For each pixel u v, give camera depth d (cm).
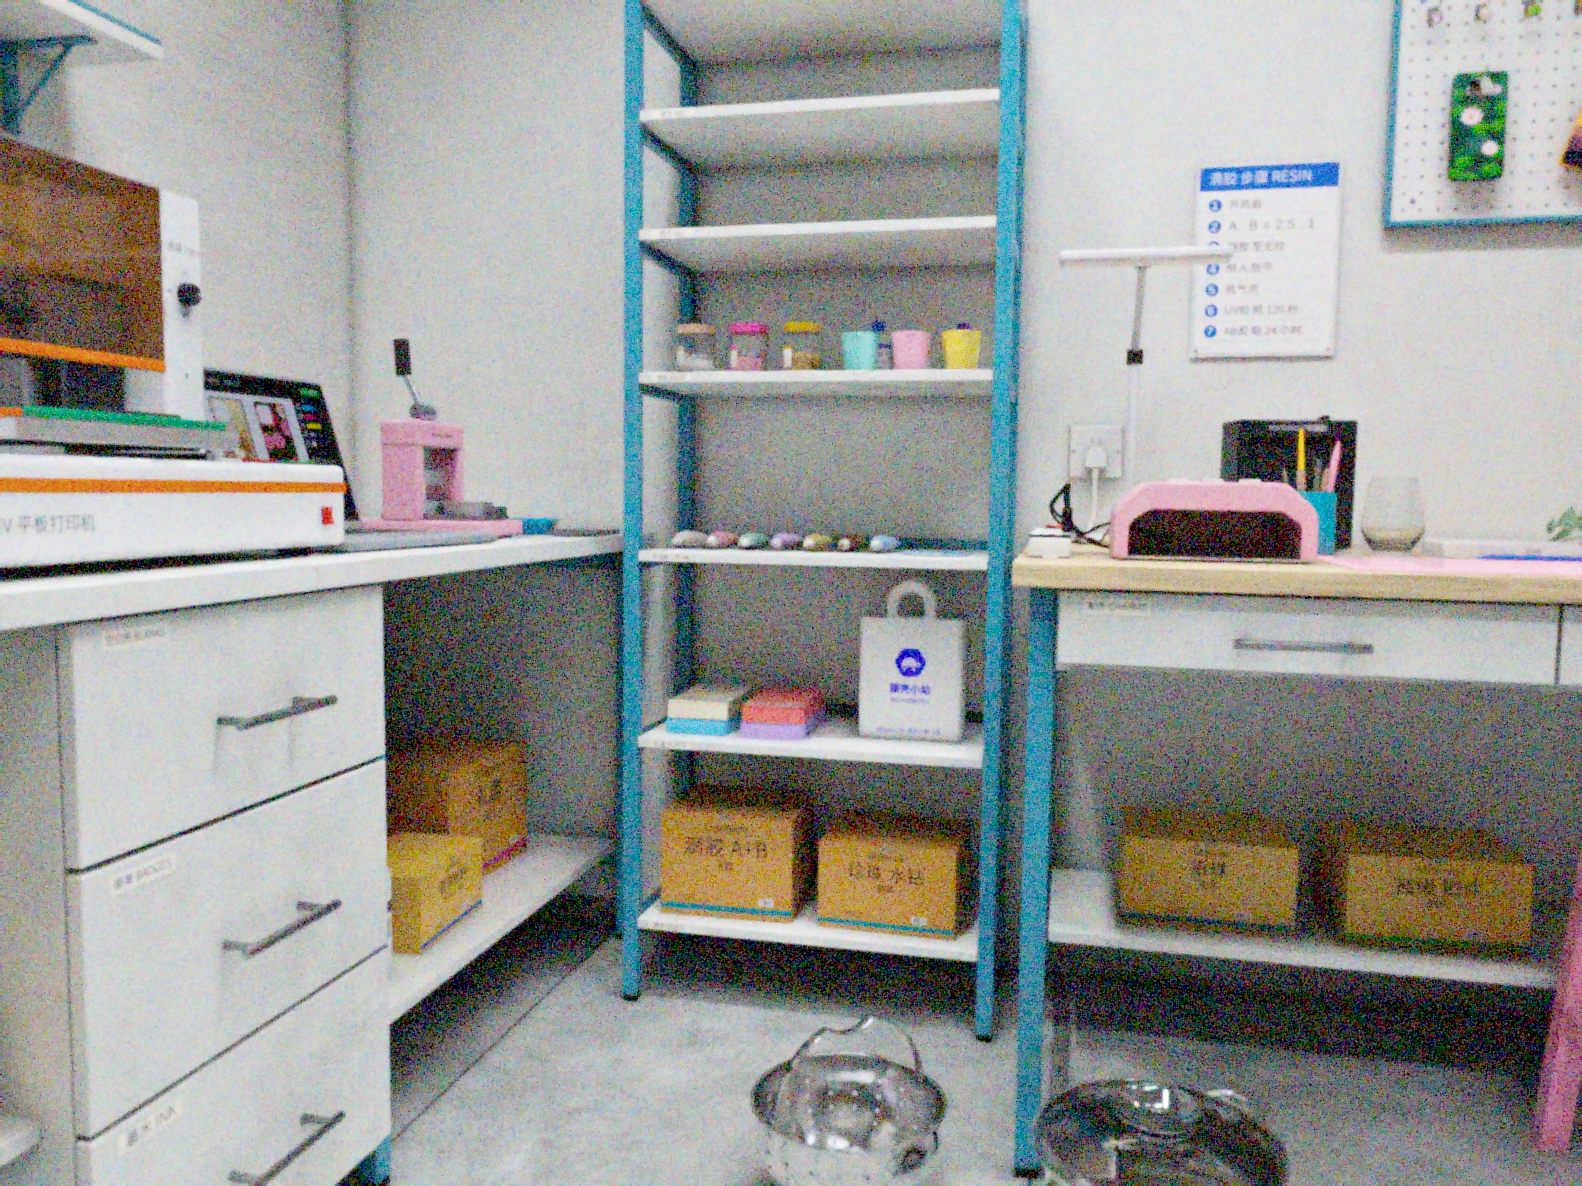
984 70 202.6
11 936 97.9
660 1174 148.1
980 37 198.0
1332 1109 165.9
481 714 233.1
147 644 101.9
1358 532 195.0
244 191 201.7
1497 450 189.5
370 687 134.8
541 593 228.2
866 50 204.6
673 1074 173.4
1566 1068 154.0
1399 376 191.8
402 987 156.5
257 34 203.6
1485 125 182.1
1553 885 192.5
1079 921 178.7
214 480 115.4
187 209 135.8
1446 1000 197.4
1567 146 179.8
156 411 134.2
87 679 95.8
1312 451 173.9
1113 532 147.1
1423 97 186.3
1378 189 190.4
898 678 193.9
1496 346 188.4
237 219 200.2
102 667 97.3
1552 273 185.8
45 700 95.3
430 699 235.3
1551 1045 155.7
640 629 193.8
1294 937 173.4
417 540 151.1
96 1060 98.0
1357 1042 186.4
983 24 192.5
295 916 122.8
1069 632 139.9
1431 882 168.5
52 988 97.3
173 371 134.4
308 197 218.4
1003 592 179.0
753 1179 147.3
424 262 228.5
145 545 107.1
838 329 211.6
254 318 205.1
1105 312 201.2
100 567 111.9
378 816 137.1
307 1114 125.0
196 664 107.8
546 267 223.0
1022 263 203.6
